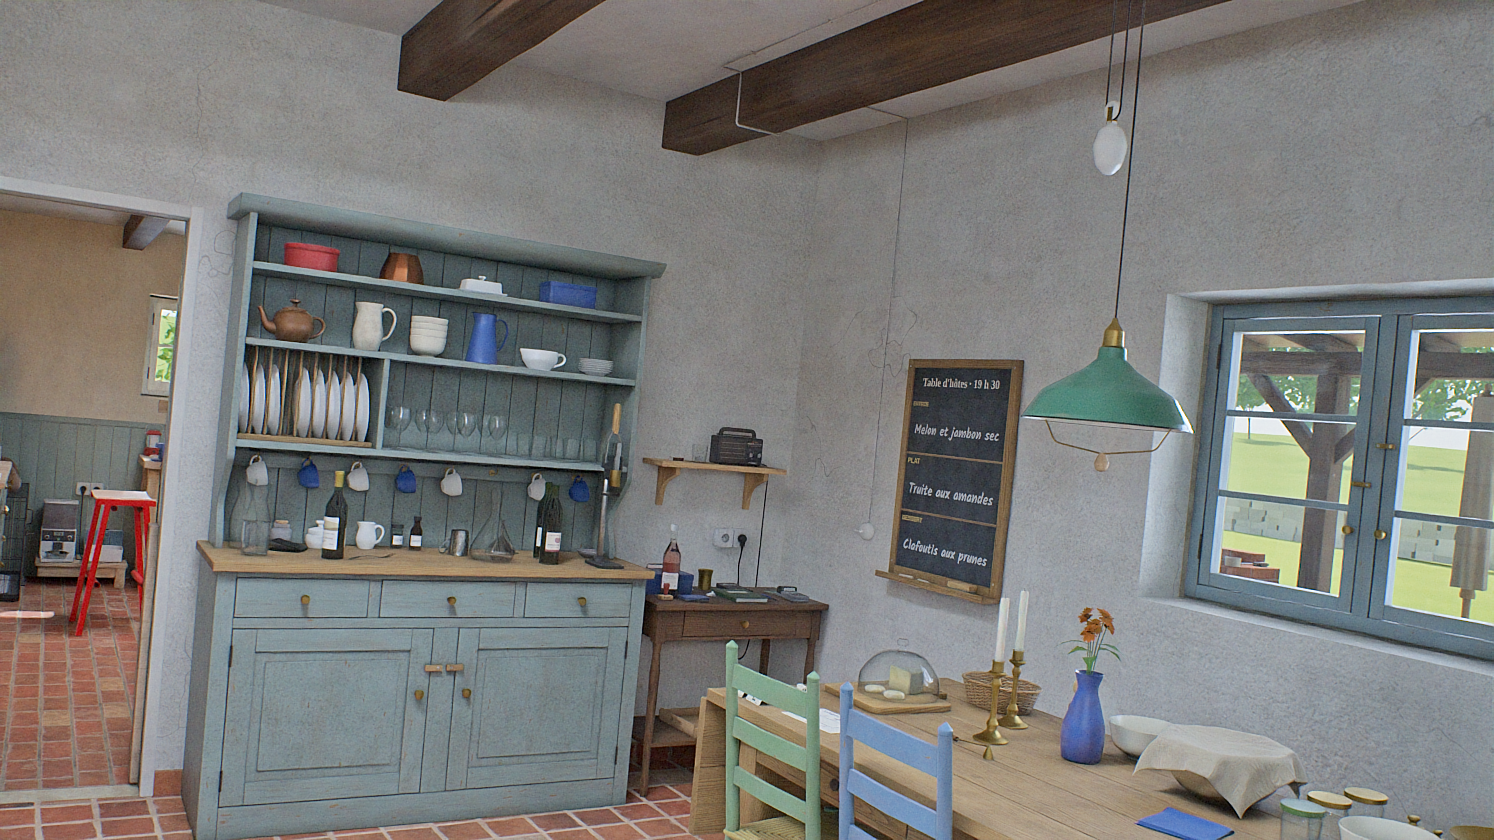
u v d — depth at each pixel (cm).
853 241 512.6
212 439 412.4
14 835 359.5
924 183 474.0
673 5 378.3
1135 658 365.7
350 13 416.2
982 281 440.3
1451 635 304.2
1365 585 325.6
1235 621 336.6
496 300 430.9
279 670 381.7
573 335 477.8
